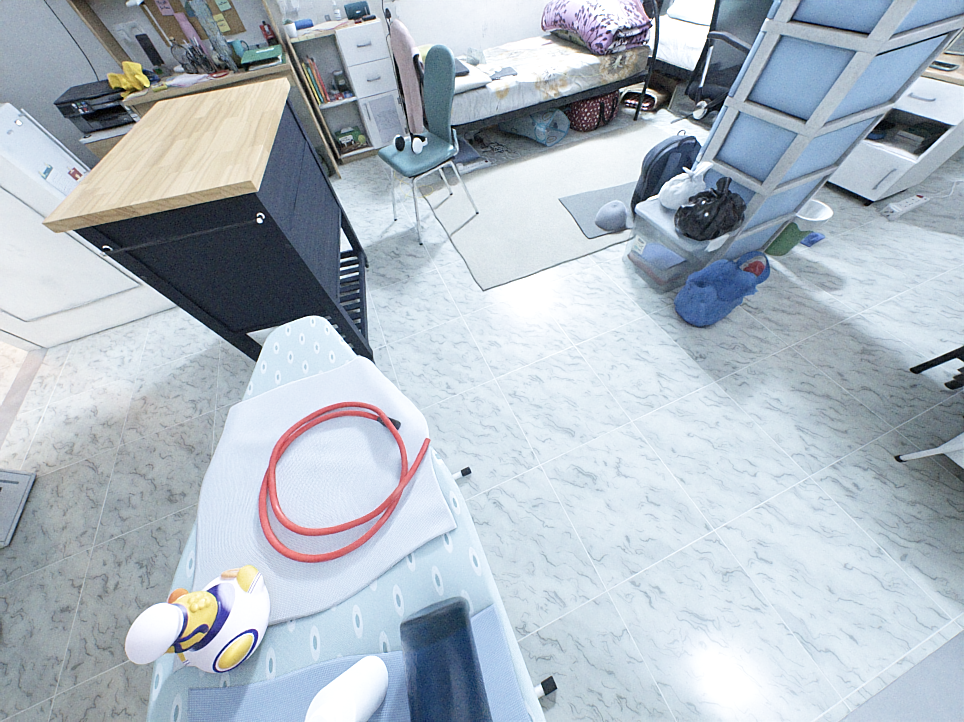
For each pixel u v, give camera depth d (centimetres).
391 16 232.2
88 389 158.7
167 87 187.3
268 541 32.6
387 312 170.2
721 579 95.9
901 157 163.5
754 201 129.2
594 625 92.6
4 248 137.1
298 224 100.5
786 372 131.2
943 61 151.2
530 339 152.0
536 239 192.8
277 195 90.7
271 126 92.0
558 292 167.4
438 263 189.0
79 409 152.3
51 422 149.5
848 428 116.8
